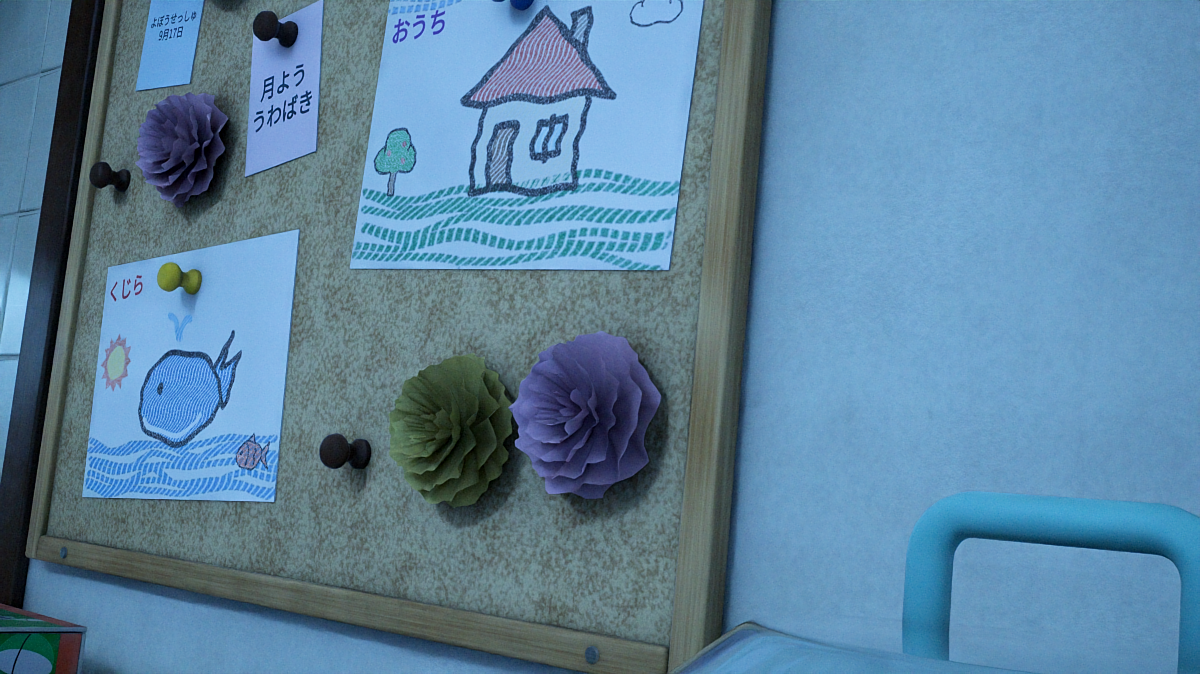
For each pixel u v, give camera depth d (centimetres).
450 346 71.9
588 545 63.2
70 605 96.8
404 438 67.8
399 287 75.6
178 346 90.0
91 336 98.4
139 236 96.0
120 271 96.8
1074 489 49.5
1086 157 51.2
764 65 61.5
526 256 68.9
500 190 71.0
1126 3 51.1
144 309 93.7
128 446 92.3
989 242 53.3
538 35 71.0
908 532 53.7
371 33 81.1
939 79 56.0
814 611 56.0
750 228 60.5
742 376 60.3
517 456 67.3
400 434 67.8
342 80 82.3
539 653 63.4
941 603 34.8
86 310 99.5
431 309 73.4
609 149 66.2
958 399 53.1
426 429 66.3
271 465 80.9
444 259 73.2
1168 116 49.3
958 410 53.1
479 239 71.6
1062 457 50.0
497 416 67.8
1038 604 49.7
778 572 57.5
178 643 86.9
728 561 59.3
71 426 98.3
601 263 65.4
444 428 66.5
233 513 82.9
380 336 76.0
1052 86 52.5
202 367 87.6
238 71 90.5
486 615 66.4
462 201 73.0
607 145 66.3
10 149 115.6
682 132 63.2
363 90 80.7
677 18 64.5
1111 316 49.6
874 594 54.3
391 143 77.9
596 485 62.5
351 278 78.6
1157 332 48.4
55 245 104.5
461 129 74.0
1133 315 49.1
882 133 57.4
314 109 83.7
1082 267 50.6
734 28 61.4
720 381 58.9
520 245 69.4
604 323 64.8
